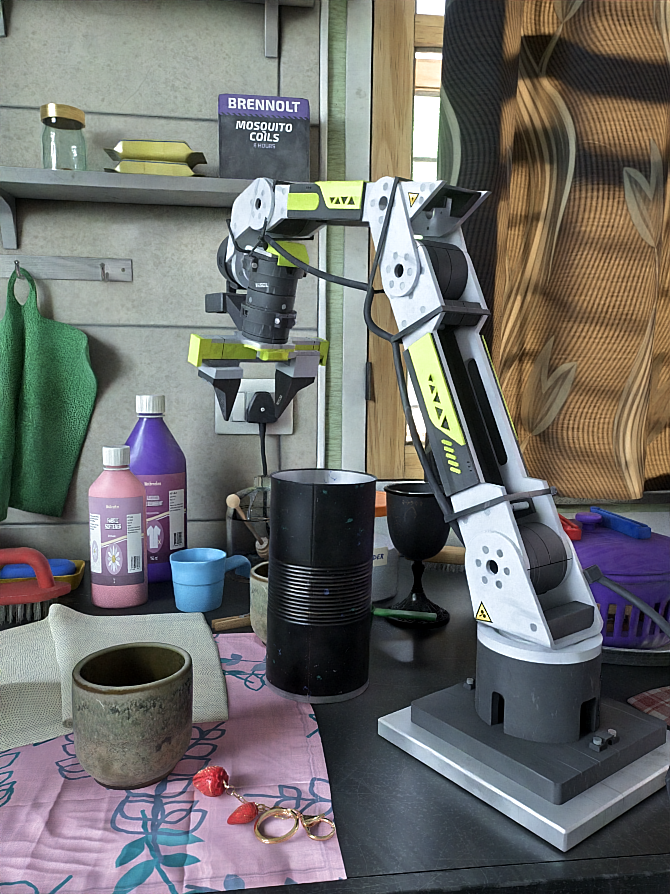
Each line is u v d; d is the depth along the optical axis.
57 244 1.046
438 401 0.590
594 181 1.034
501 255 1.003
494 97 0.961
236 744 0.573
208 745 0.571
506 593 0.543
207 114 1.053
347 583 0.638
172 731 0.509
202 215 1.068
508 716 0.534
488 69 0.956
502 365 1.090
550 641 0.515
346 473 0.713
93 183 0.931
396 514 0.827
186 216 1.065
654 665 0.732
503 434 0.608
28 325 1.035
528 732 0.528
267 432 1.109
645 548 0.776
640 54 1.011
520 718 0.529
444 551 1.052
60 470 1.068
